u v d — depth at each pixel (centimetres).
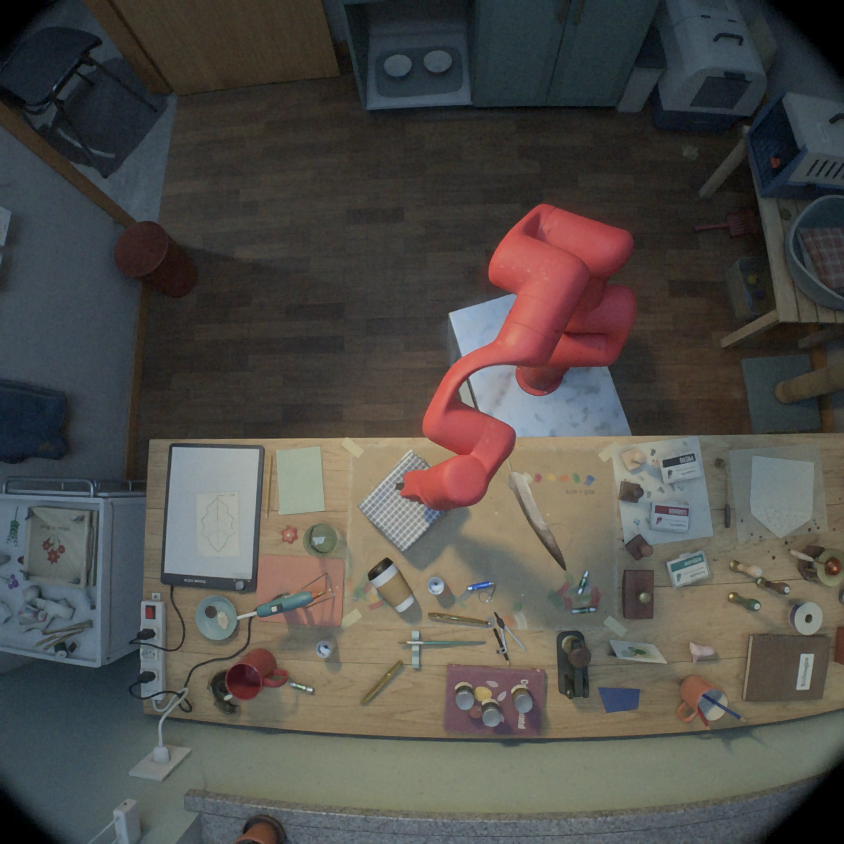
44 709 103.3
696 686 92.2
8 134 122.1
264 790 81.5
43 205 140.3
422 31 199.5
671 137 194.7
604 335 96.8
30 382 138.5
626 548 102.8
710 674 97.4
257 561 107.9
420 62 197.9
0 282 125.6
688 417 178.2
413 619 104.1
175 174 210.1
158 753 86.8
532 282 66.7
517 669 99.9
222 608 107.1
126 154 214.4
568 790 81.2
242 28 180.8
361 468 109.5
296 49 193.6
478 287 191.4
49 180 141.8
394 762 92.8
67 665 133.3
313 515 108.9
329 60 200.4
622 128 196.8
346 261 197.3
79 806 68.9
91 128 219.0
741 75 156.1
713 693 93.8
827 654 94.0
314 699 103.2
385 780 86.3
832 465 101.3
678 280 185.7
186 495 110.9
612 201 192.4
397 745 99.7
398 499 101.2
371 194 200.7
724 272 184.8
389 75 193.2
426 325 190.9
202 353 196.5
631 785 80.9
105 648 105.0
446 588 104.5
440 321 190.7
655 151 194.2
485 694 99.4
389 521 100.5
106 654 105.1
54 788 72.4
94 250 166.6
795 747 84.1
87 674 128.4
